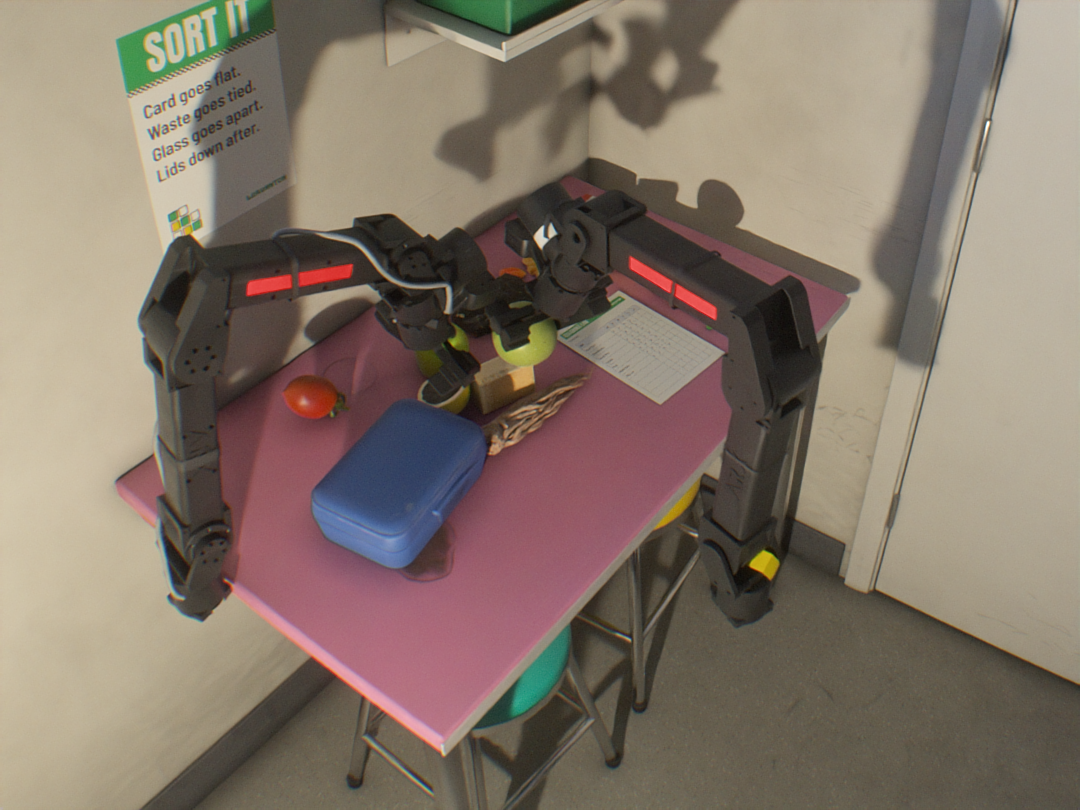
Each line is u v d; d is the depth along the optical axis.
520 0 1.394
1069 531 1.834
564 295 1.238
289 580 1.183
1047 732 1.876
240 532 1.229
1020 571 1.924
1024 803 1.747
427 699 1.082
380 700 1.079
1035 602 1.936
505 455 1.404
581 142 2.013
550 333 1.340
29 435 1.129
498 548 1.273
